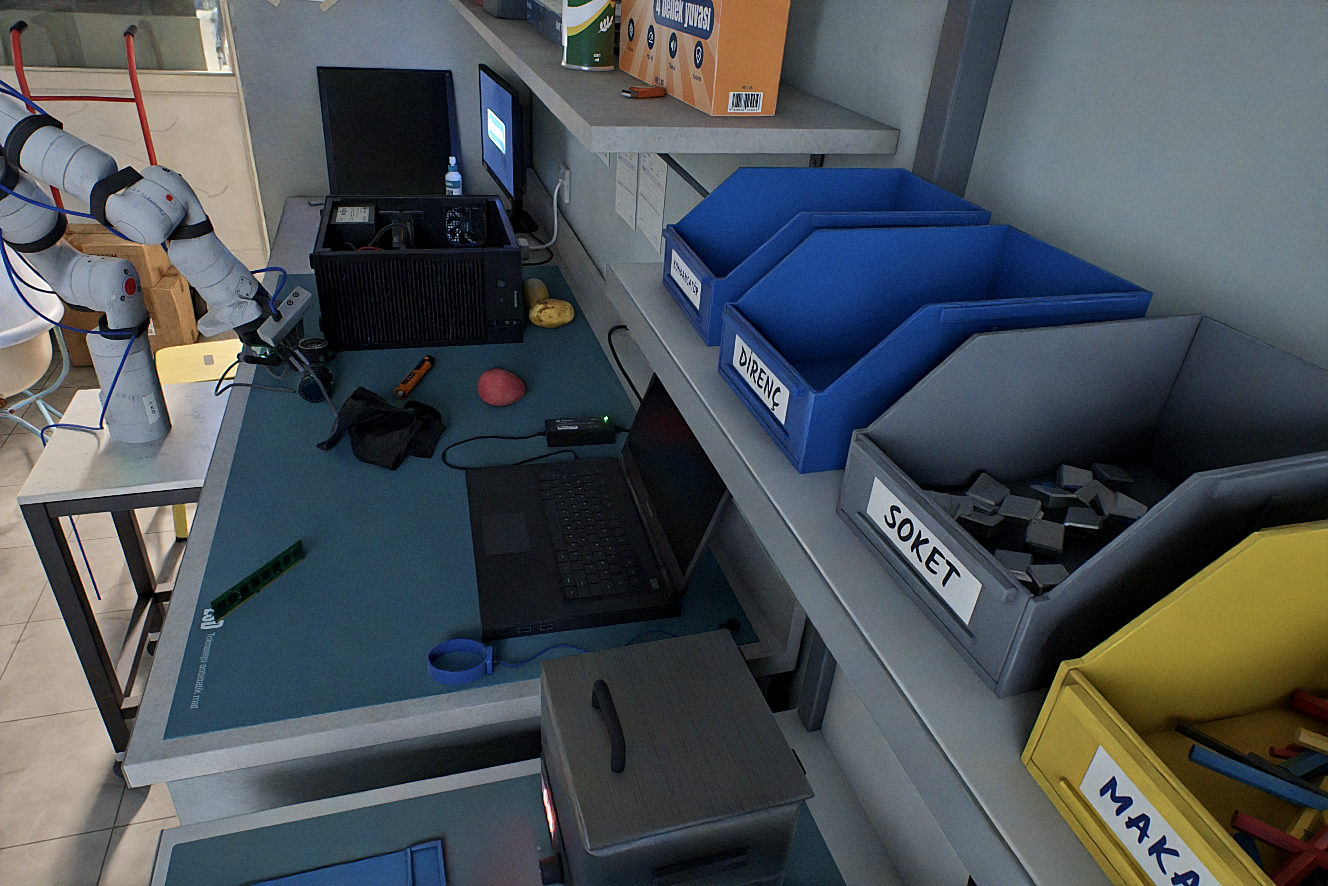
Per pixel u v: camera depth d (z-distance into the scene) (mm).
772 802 595
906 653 276
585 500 1180
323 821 754
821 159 840
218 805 861
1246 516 255
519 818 769
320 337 1634
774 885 648
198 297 3490
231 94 3355
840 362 459
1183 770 238
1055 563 317
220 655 926
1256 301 427
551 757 672
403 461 1280
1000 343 322
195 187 3498
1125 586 252
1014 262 450
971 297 470
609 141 647
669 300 532
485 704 895
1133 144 489
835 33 798
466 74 2415
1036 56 556
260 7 2199
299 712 867
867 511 319
